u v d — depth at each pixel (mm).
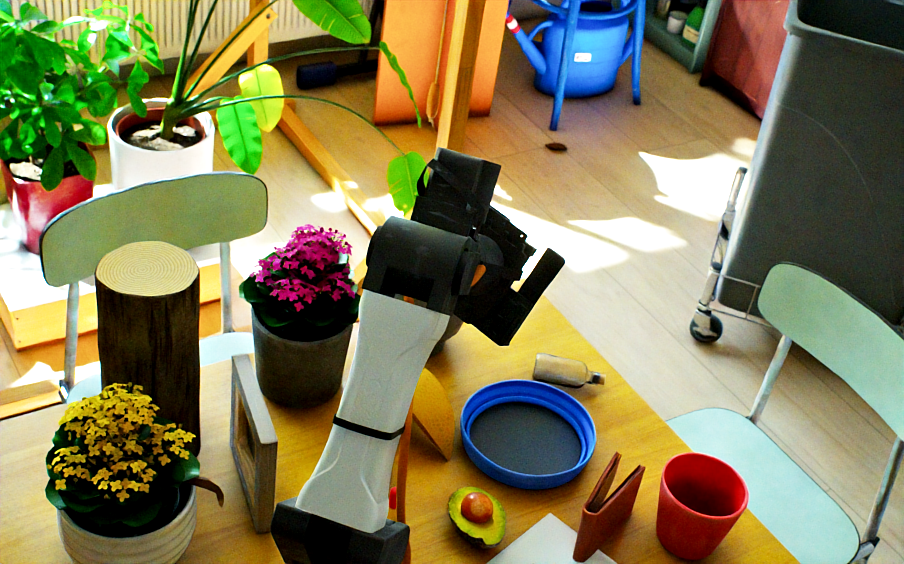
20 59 2518
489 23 3620
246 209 2021
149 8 3483
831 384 3017
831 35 2522
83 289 2718
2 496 1463
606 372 1786
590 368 1789
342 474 956
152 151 2643
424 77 3649
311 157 3467
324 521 1006
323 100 2846
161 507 1376
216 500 1502
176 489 1377
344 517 953
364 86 3877
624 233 3418
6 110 2651
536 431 1662
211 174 1965
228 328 2198
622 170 3682
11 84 2687
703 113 4031
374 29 4084
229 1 3605
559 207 3479
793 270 1992
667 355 3022
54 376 2688
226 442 1580
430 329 957
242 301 2972
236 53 3454
